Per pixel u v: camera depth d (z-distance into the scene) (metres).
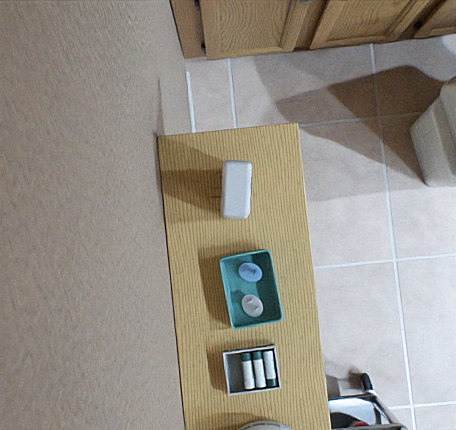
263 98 2.384
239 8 1.809
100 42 0.585
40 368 0.317
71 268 0.397
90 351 0.425
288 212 0.999
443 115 1.888
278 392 0.990
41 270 0.335
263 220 0.999
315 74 2.387
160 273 0.876
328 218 2.369
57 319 0.355
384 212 2.370
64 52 0.438
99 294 0.470
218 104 2.383
